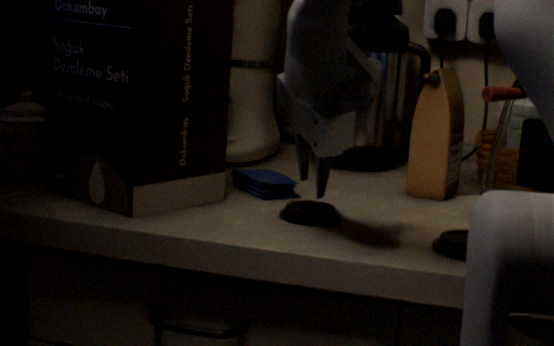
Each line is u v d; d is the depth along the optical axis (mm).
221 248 1071
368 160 1535
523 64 685
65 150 1221
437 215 1274
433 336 1049
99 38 1150
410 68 1714
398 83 1541
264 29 1545
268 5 1544
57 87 1219
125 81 1125
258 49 1550
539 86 680
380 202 1329
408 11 1697
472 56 1683
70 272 1151
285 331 1093
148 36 1114
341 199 1331
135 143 1127
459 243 1073
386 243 1116
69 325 1165
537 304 638
